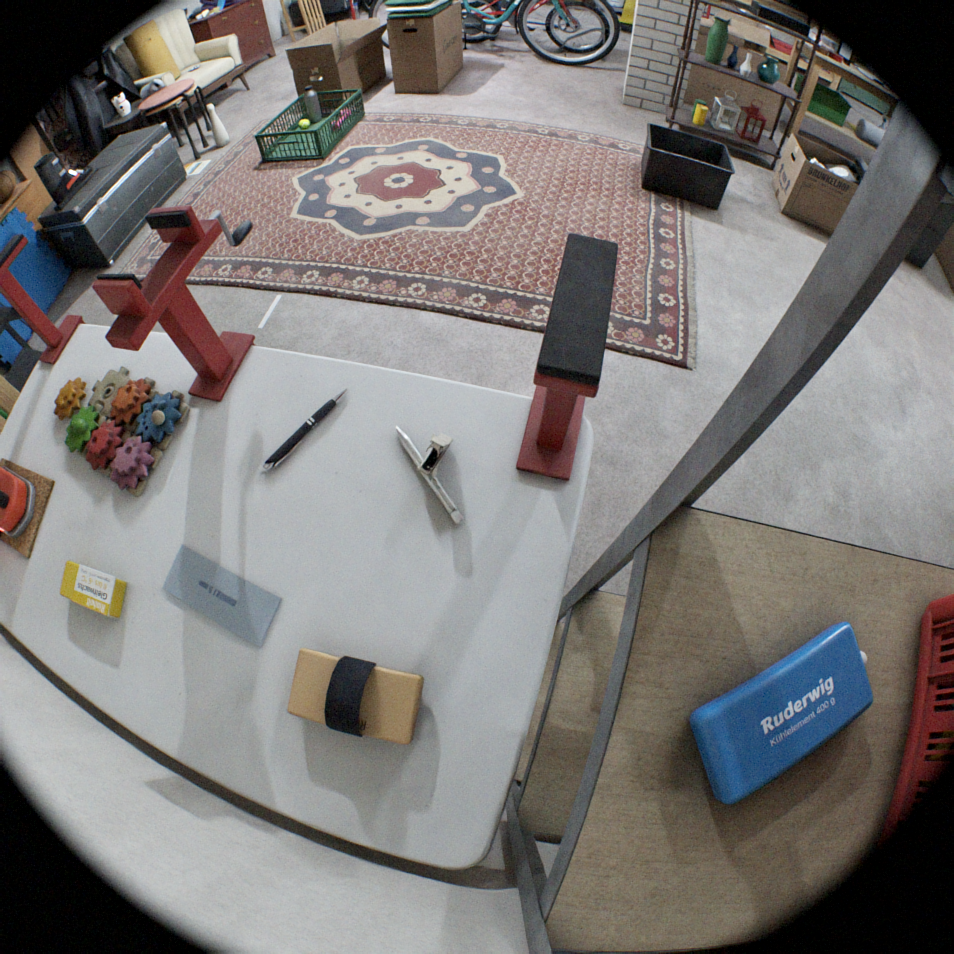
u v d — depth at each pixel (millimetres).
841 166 1693
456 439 575
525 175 1965
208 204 2008
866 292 155
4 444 596
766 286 1697
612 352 1547
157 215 423
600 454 1400
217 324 1652
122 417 579
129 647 470
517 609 495
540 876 407
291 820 434
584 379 326
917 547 1228
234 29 2514
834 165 1714
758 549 371
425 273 1698
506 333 1582
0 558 509
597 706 661
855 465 1366
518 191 1908
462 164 2012
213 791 422
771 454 1390
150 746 458
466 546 523
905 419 1440
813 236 1874
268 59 3136
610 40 2405
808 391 1487
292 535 531
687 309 1621
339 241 1796
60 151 1886
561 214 1837
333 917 250
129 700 442
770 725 283
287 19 3107
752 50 2303
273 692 458
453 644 481
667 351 1542
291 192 1980
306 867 328
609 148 2094
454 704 455
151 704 443
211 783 443
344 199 1923
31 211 1534
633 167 2018
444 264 1715
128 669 458
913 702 292
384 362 1545
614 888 261
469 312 1614
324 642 482
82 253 1805
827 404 1466
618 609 722
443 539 527
